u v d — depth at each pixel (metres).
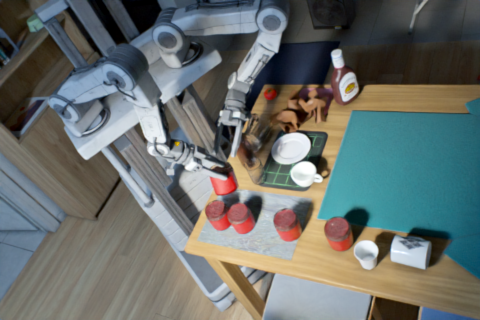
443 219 1.390
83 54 2.897
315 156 1.734
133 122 1.389
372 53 3.165
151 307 2.449
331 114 1.853
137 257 2.709
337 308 1.629
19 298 2.825
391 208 1.476
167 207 1.967
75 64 1.443
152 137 1.264
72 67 2.832
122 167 1.899
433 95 1.730
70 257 2.902
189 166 1.362
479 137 1.534
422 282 1.294
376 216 1.476
